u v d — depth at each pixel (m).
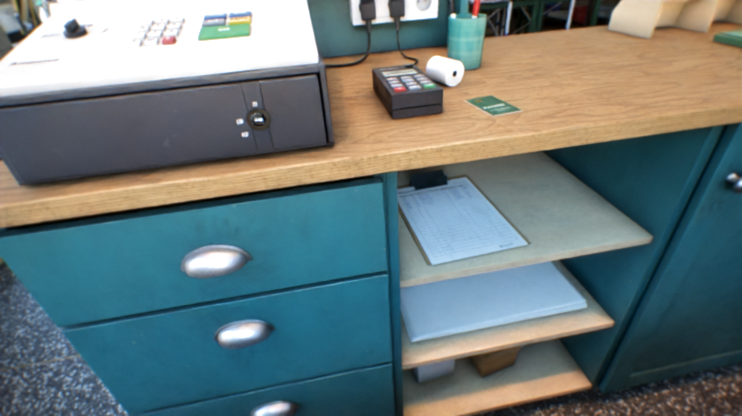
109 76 0.441
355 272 0.637
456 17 0.811
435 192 0.968
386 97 0.620
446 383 1.093
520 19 4.452
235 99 0.460
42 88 0.435
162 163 0.487
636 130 0.559
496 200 0.928
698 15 0.981
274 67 0.467
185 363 0.683
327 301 0.662
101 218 0.515
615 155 0.853
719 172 0.664
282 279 0.616
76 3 0.582
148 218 0.514
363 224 0.585
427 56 0.936
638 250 0.829
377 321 0.716
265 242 0.570
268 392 0.775
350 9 0.925
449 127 0.562
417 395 1.069
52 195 0.463
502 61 0.855
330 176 0.509
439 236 0.820
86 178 0.495
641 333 0.916
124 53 0.474
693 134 0.669
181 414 0.762
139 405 0.723
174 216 0.519
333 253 0.606
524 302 0.977
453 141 0.521
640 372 1.038
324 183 0.893
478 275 1.066
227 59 0.459
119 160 0.475
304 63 0.471
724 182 0.680
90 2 0.584
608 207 0.876
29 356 1.388
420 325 0.937
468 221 0.859
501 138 0.526
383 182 0.576
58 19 0.564
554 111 0.589
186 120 0.463
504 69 0.800
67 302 0.565
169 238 0.537
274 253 0.585
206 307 0.619
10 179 0.506
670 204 0.735
